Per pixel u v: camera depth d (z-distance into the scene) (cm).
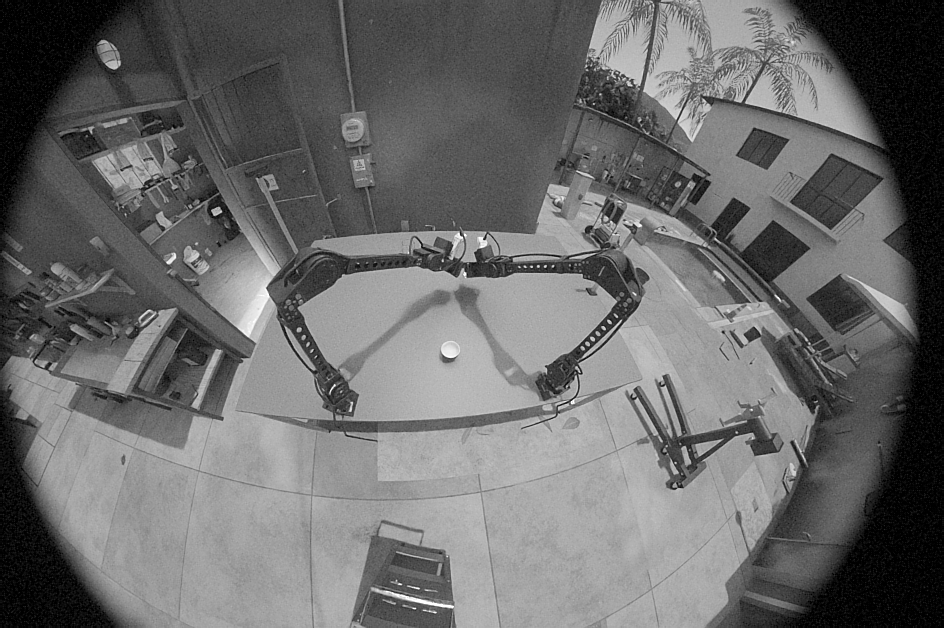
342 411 58.6
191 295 92.3
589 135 579.5
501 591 69.4
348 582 66.2
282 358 73.4
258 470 98.0
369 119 110.2
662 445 123.4
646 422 137.9
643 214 533.5
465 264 81.6
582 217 397.7
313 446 117.8
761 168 294.6
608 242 296.6
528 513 101.6
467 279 109.4
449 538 91.3
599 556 77.9
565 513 99.9
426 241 130.0
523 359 82.3
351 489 104.5
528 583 71.8
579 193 329.0
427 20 62.3
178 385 96.5
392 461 119.6
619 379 77.4
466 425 139.2
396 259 52.7
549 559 81.0
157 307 77.5
